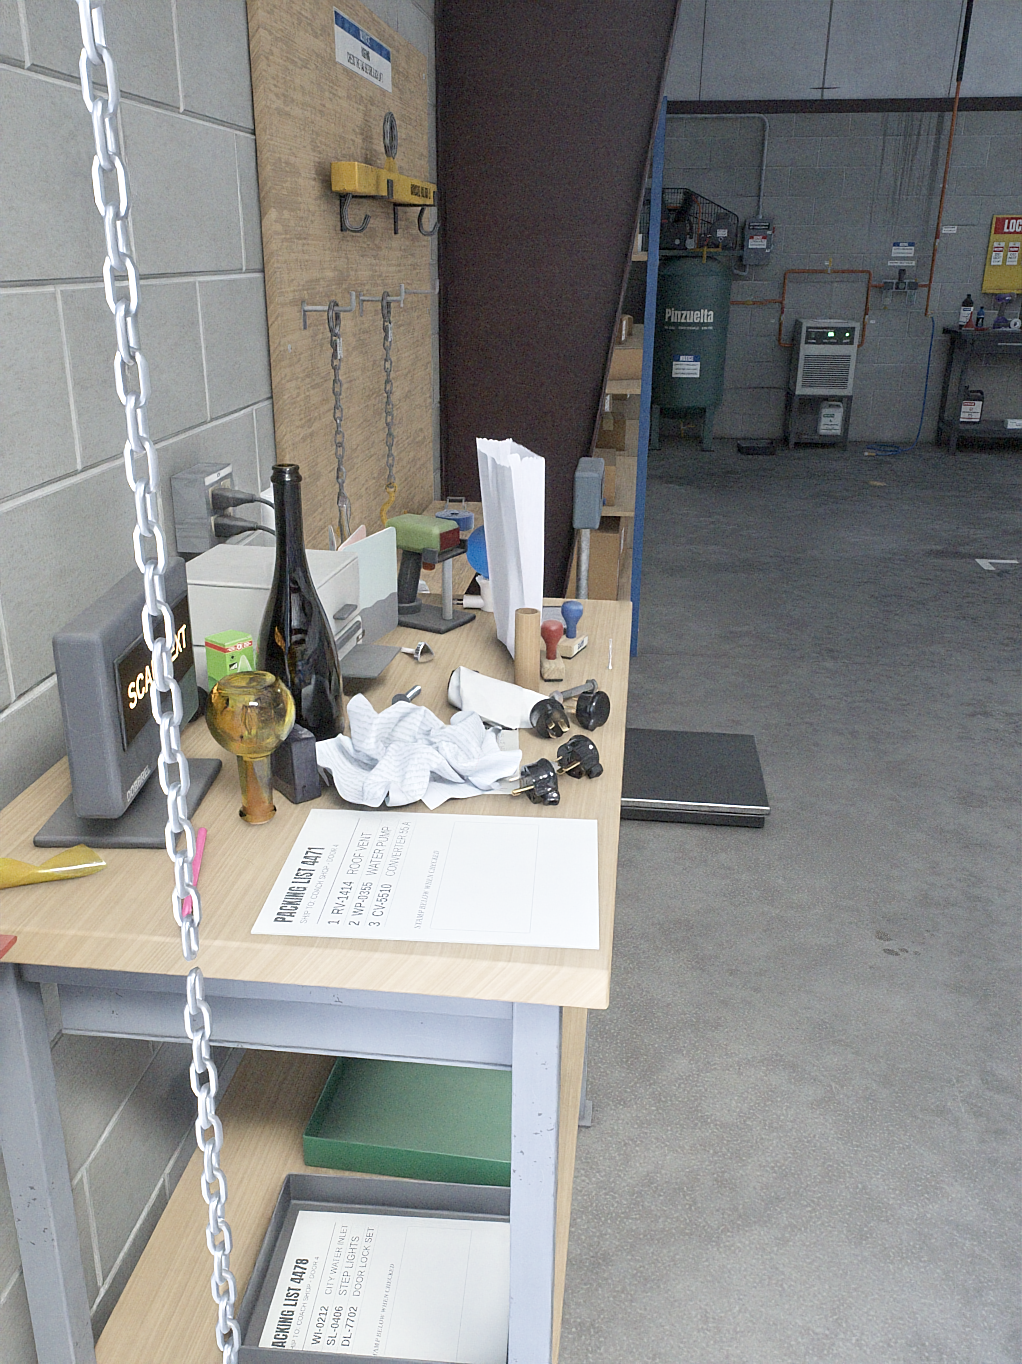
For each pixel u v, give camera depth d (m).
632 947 2.585
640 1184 1.935
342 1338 1.316
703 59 8.750
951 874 2.905
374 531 2.689
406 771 1.137
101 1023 1.081
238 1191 1.523
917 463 8.476
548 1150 1.012
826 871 2.910
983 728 3.793
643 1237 1.833
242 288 1.804
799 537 6.280
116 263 0.594
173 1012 1.066
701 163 8.849
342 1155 1.547
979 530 6.468
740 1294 1.738
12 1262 1.263
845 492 7.451
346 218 2.158
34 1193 1.102
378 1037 1.049
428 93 3.165
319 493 2.214
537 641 1.404
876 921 2.697
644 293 9.222
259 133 1.822
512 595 1.484
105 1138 1.474
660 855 2.977
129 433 0.622
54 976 1.019
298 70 1.965
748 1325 1.689
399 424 2.904
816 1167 1.977
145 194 1.447
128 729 0.999
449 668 1.512
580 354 3.557
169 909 0.959
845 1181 1.948
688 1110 2.101
